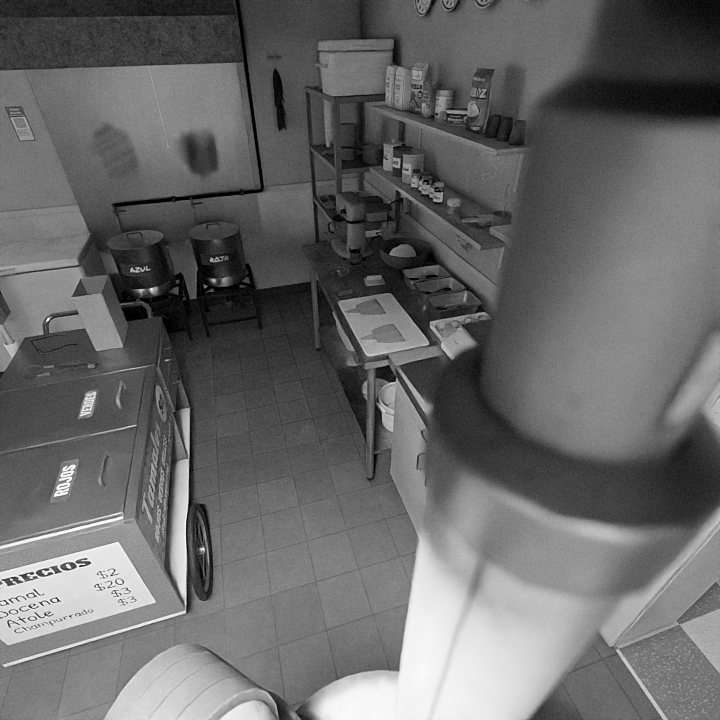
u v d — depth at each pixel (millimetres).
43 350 1918
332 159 2972
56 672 1677
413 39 2379
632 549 69
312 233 3866
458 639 116
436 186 2022
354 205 2495
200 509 1959
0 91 2745
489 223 1793
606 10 52
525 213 65
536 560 77
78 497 1287
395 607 1839
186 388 3041
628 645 1706
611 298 57
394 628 1774
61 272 2904
